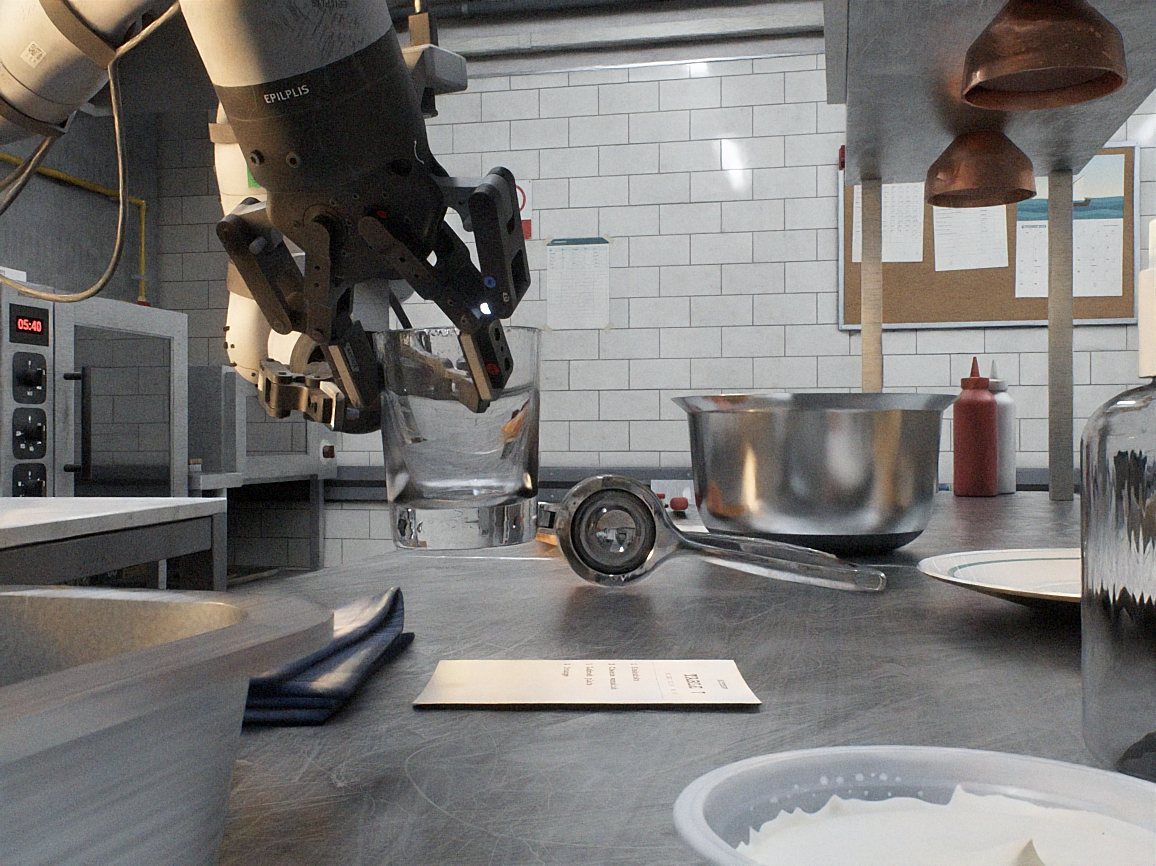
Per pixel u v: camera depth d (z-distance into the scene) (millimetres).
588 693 437
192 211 4274
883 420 927
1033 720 398
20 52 890
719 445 968
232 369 3445
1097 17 1040
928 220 3731
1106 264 3620
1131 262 3607
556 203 3992
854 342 3785
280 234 545
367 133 471
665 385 3911
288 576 3895
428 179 495
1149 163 3606
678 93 3907
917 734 379
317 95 457
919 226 3735
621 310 3943
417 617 627
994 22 1076
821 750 215
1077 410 3645
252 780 330
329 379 699
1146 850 186
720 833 186
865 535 938
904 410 935
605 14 3964
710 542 728
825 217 3806
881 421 927
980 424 1882
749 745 365
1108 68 1031
